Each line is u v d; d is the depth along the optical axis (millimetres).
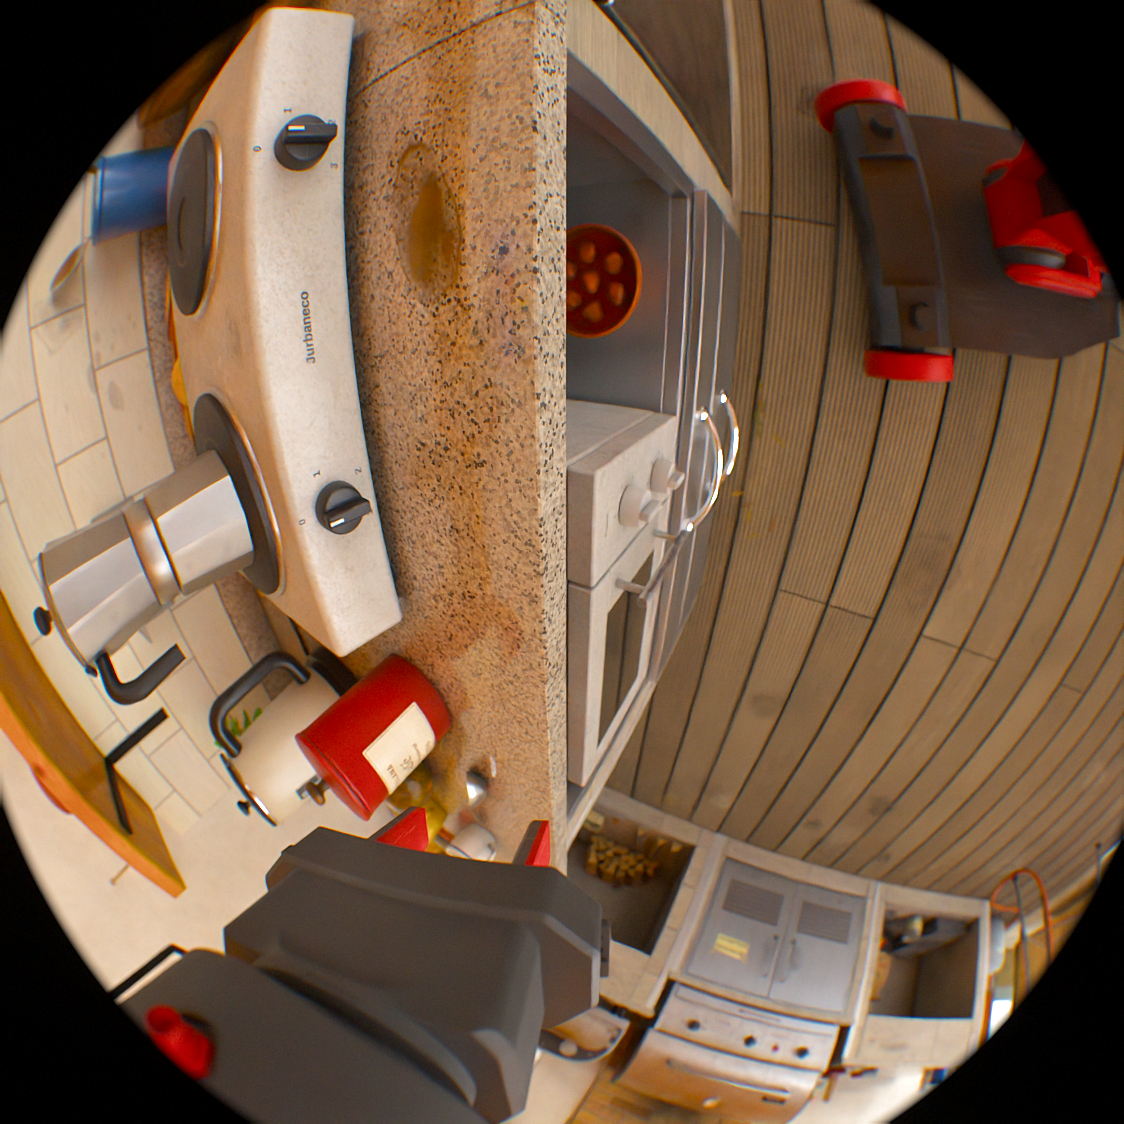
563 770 389
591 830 2105
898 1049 637
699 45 287
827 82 424
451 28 105
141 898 400
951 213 374
